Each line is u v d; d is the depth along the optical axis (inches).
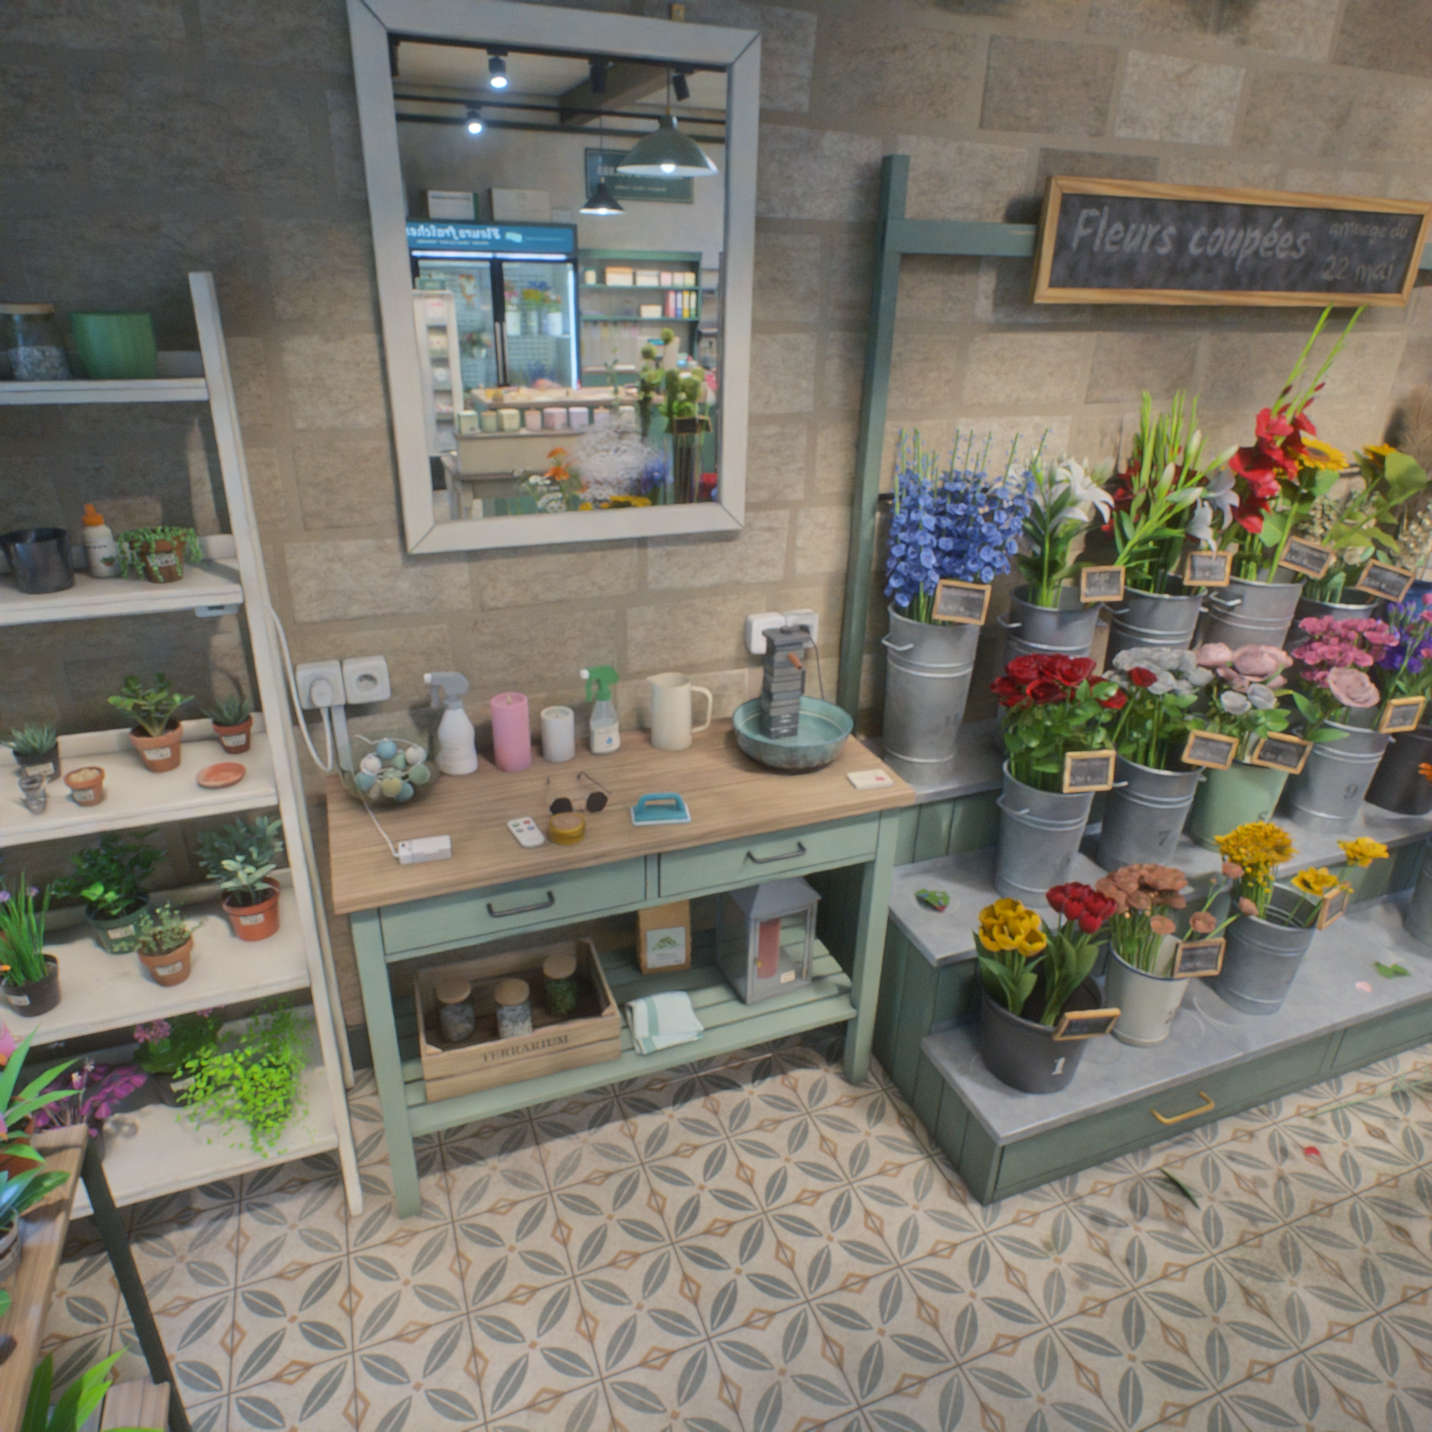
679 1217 77.78
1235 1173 82.81
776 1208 78.72
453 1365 66.98
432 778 78.01
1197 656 94.72
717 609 86.21
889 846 80.28
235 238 62.56
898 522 82.12
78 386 56.03
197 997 67.41
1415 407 104.14
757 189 73.15
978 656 99.48
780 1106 88.29
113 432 64.37
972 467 90.05
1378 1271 74.91
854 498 85.52
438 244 66.22
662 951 90.61
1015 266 83.50
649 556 81.84
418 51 61.53
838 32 70.88
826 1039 96.09
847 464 85.17
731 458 79.44
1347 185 92.83
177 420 65.39
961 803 90.35
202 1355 67.21
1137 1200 80.17
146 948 67.59
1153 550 94.38
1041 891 85.95
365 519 72.26
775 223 74.72
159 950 68.66
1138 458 91.78
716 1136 85.09
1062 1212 78.99
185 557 67.42
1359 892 101.91
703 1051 82.53
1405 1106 89.97
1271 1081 88.49
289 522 70.53
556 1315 70.32
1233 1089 86.50
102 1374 51.34
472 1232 76.17
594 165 67.79
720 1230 76.81
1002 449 90.49
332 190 63.47
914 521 77.12
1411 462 84.28
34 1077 78.54
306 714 76.57
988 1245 76.16
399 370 67.80
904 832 89.18
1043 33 76.45
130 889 72.54
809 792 77.33
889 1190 80.50
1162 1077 81.03
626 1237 76.08
